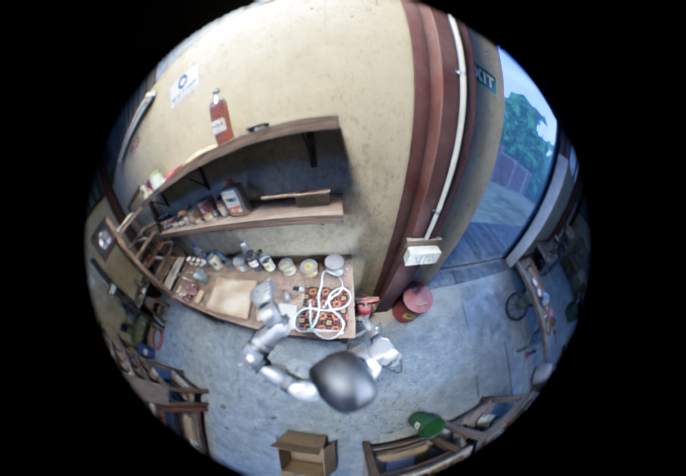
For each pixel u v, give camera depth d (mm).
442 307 1350
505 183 5179
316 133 484
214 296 762
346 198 712
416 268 797
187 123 298
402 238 883
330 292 824
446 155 336
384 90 334
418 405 606
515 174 4336
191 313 1290
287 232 883
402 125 436
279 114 409
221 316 680
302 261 1001
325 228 858
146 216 663
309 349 1182
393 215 779
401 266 776
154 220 726
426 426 334
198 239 940
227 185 497
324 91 351
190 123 307
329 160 573
